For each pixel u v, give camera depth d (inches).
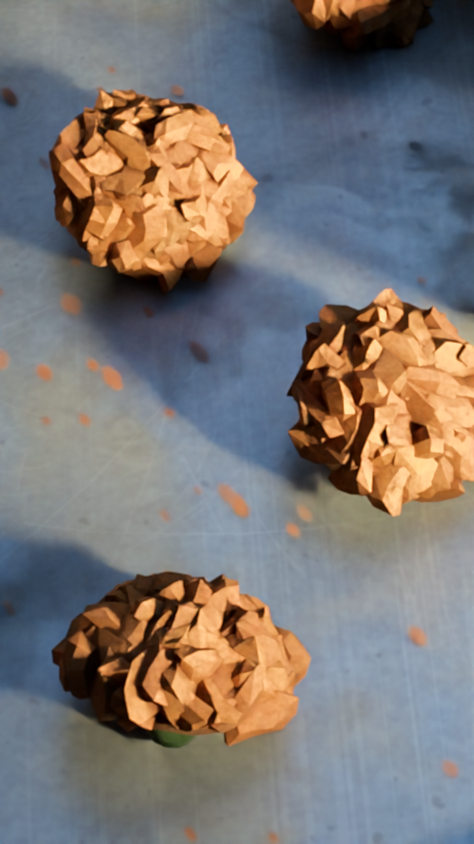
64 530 20.12
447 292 21.68
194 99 23.40
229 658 17.86
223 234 21.57
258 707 18.05
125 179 21.15
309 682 19.09
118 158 21.31
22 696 19.09
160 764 18.65
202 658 17.67
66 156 21.31
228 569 19.82
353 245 22.09
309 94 23.40
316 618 19.48
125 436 20.74
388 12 23.24
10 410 20.97
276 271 21.91
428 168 22.70
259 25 24.07
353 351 19.67
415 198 22.45
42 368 21.21
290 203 22.46
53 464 20.58
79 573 19.84
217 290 21.79
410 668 19.14
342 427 19.46
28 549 20.01
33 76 23.70
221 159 21.43
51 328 21.56
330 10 23.15
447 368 19.71
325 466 20.47
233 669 17.83
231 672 17.82
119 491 20.37
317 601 19.58
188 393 21.03
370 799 18.39
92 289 21.85
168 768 18.62
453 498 20.20
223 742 18.76
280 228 22.26
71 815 18.38
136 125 21.46
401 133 23.01
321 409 19.53
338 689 19.04
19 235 22.31
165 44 23.93
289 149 22.92
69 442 20.72
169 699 17.59
